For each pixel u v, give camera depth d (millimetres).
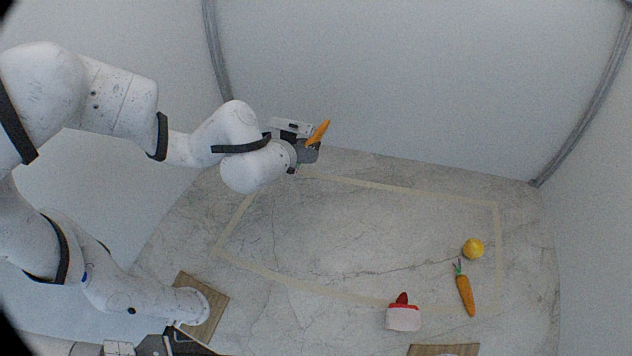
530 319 276
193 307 293
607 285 156
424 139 685
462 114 571
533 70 377
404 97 589
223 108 252
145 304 172
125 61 276
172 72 449
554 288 325
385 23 426
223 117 248
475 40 387
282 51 553
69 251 83
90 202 259
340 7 412
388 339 315
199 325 289
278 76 630
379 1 378
